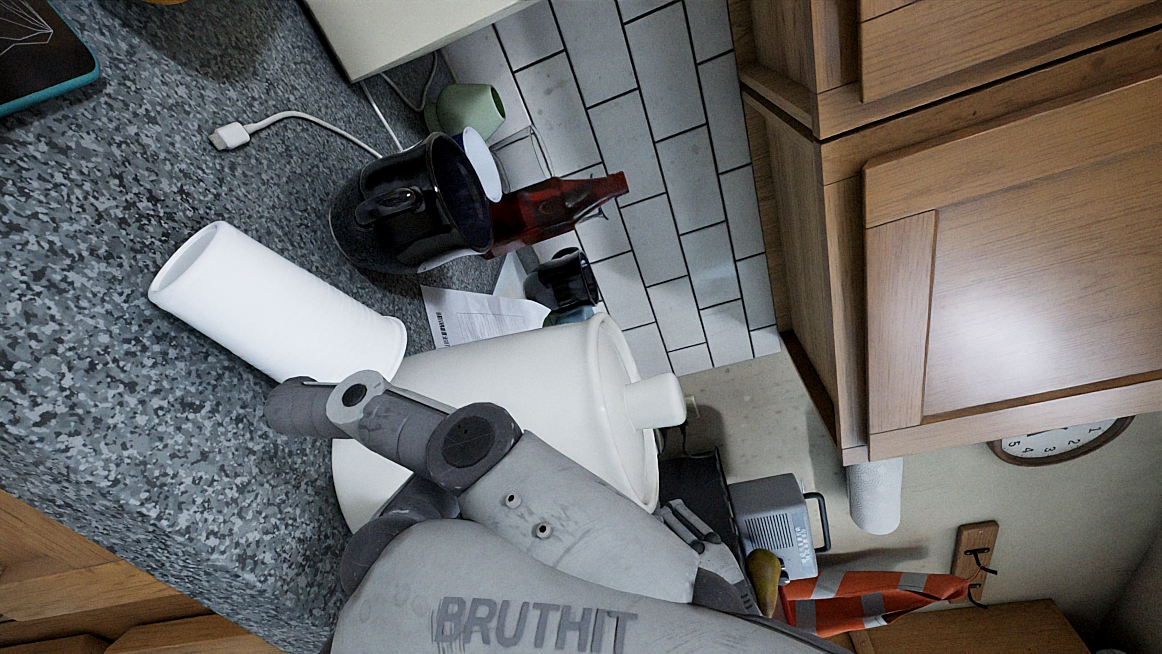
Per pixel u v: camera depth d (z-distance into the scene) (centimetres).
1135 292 47.0
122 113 22.4
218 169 26.5
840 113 39.7
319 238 32.7
